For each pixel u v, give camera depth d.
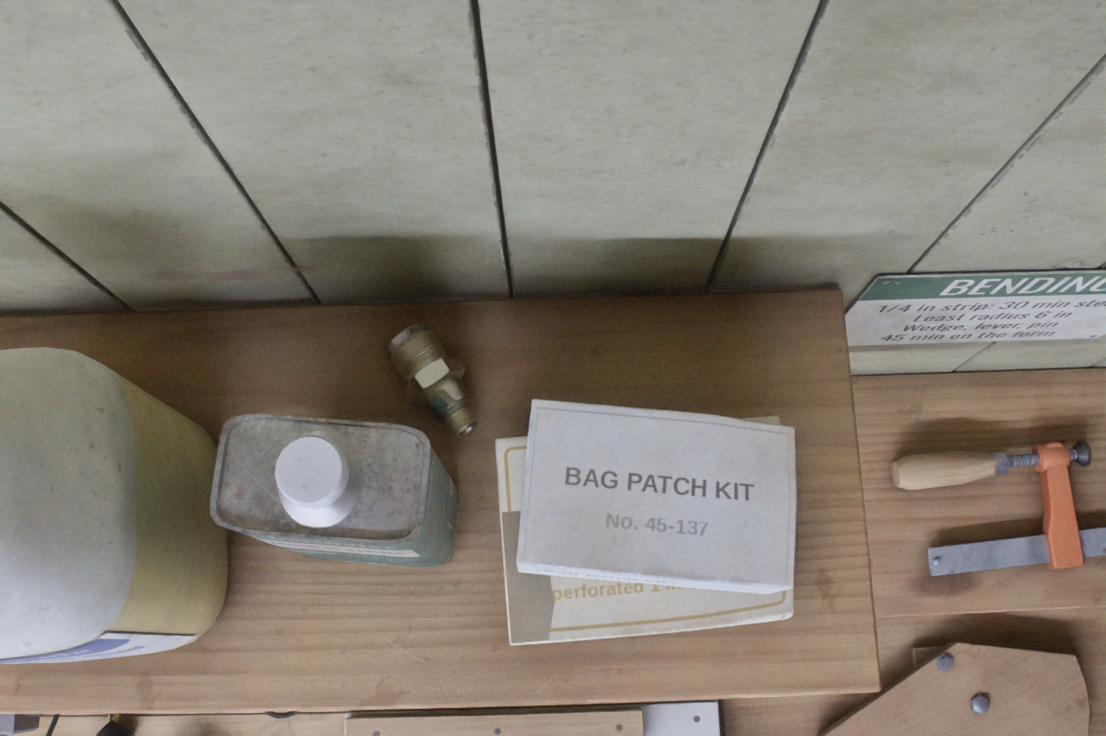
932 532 0.949
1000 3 0.408
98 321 0.725
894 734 1.348
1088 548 0.931
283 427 0.539
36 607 0.469
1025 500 0.956
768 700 1.406
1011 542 0.932
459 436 0.687
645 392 0.709
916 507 0.955
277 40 0.421
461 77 0.454
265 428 0.539
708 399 0.707
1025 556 0.930
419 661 0.664
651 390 0.709
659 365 0.713
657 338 0.718
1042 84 0.470
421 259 0.665
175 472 0.593
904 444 0.970
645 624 0.583
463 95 0.469
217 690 0.661
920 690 1.362
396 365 0.692
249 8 0.399
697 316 0.722
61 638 0.490
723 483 0.545
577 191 0.572
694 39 0.429
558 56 0.439
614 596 0.588
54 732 1.346
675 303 0.725
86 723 1.348
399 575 0.679
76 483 0.487
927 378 0.987
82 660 0.641
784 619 0.669
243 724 1.347
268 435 0.538
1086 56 0.447
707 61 0.446
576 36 0.425
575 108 0.483
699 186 0.570
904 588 0.936
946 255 0.683
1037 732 1.346
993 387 0.984
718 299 0.725
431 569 0.679
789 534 0.537
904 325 0.823
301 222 0.601
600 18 0.413
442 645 0.667
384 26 0.414
